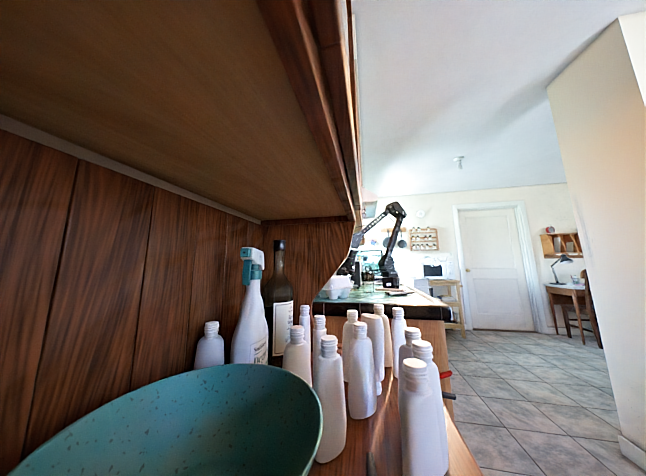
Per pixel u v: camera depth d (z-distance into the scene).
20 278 0.197
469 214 3.798
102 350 0.254
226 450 0.251
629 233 1.126
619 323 1.191
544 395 1.732
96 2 0.115
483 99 1.689
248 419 0.268
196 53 0.143
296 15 0.108
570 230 3.369
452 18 1.127
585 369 2.141
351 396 0.329
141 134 0.230
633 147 1.092
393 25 1.157
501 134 2.153
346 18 0.656
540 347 2.709
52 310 0.216
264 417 0.263
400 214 1.432
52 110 0.193
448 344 2.848
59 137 0.233
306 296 0.607
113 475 0.199
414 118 1.899
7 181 0.192
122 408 0.228
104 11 0.119
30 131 0.218
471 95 1.647
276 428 0.248
